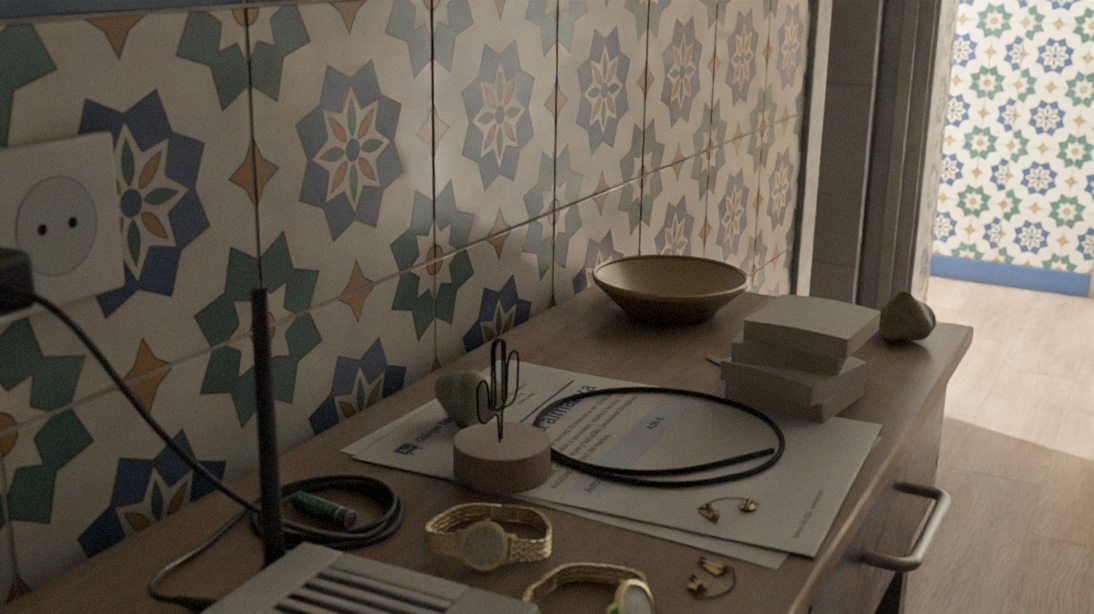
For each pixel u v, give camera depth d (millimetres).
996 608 2144
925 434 984
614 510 712
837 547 686
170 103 675
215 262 726
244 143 733
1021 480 2658
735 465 776
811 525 699
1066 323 3762
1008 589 2209
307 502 700
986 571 2271
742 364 864
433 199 932
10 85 581
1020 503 2549
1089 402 3117
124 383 515
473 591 560
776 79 1646
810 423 846
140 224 669
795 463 781
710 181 1473
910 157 2654
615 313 1089
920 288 2883
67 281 618
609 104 1185
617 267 1130
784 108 1698
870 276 2763
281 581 565
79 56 614
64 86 609
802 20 1712
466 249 985
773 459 776
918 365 969
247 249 750
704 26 1378
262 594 554
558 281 1144
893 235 2704
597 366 955
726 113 1488
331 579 572
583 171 1156
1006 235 4113
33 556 636
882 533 875
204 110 699
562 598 621
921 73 2598
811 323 851
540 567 651
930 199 2825
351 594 555
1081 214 3985
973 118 4067
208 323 729
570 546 674
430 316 951
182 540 672
